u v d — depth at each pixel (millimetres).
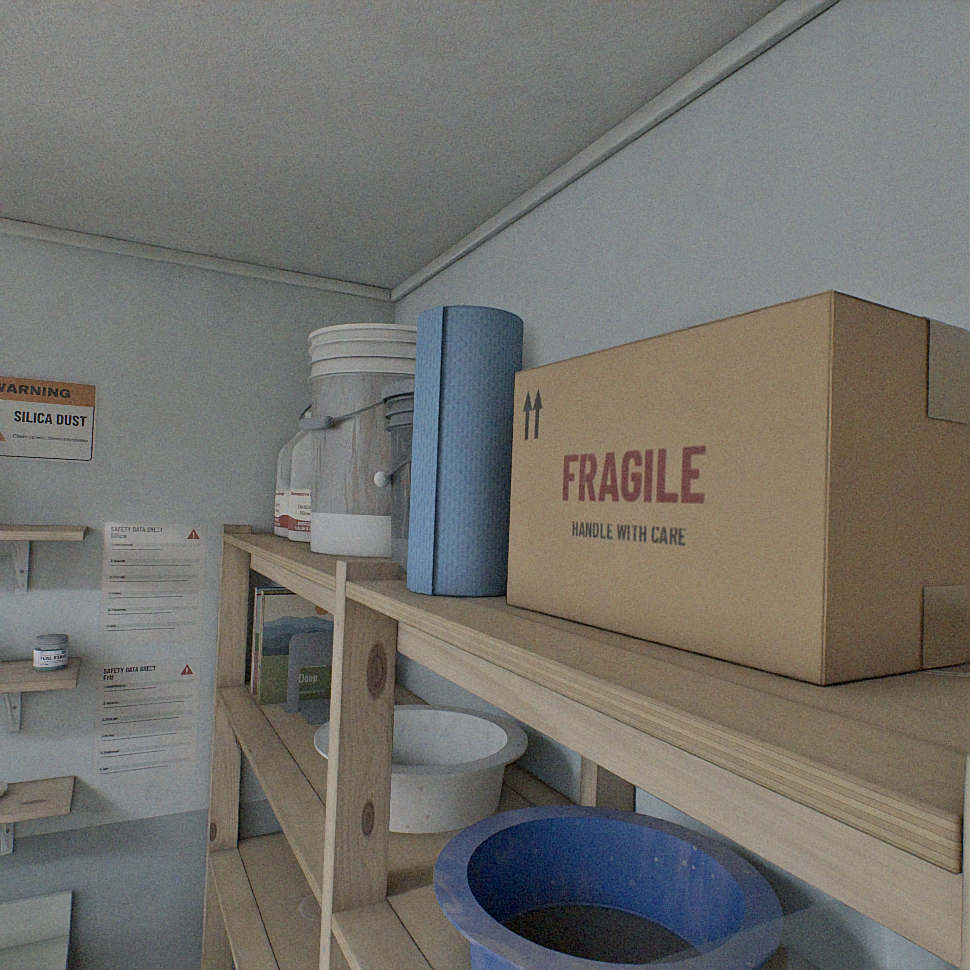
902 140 670
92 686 1575
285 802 1038
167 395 1649
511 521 628
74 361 1562
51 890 1536
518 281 1315
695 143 917
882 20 693
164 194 1347
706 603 433
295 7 821
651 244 985
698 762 389
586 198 1131
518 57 897
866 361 386
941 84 640
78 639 1563
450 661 677
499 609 600
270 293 1759
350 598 760
